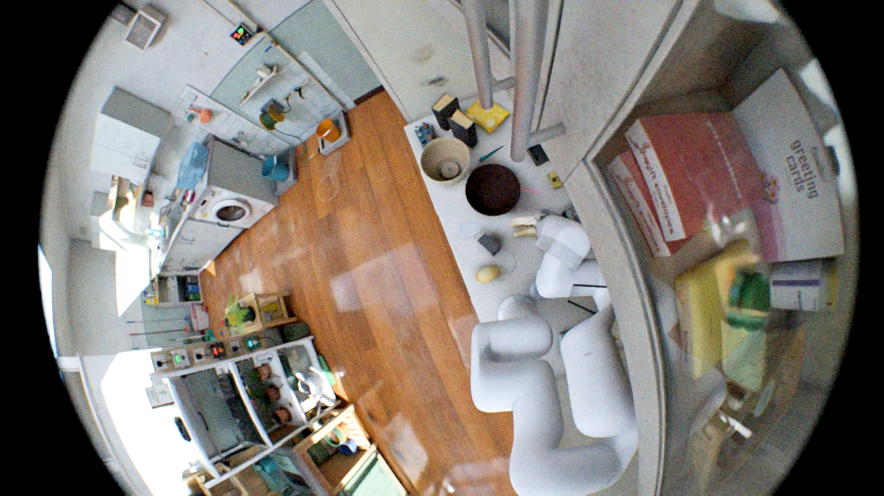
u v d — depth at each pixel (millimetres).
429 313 1653
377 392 1666
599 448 209
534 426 276
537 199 752
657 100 171
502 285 747
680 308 141
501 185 779
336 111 1965
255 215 2023
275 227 2065
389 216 1793
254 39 840
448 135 840
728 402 82
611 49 64
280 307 1784
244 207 1736
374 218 1818
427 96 764
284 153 2084
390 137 1877
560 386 616
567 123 141
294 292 1926
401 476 1529
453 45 567
